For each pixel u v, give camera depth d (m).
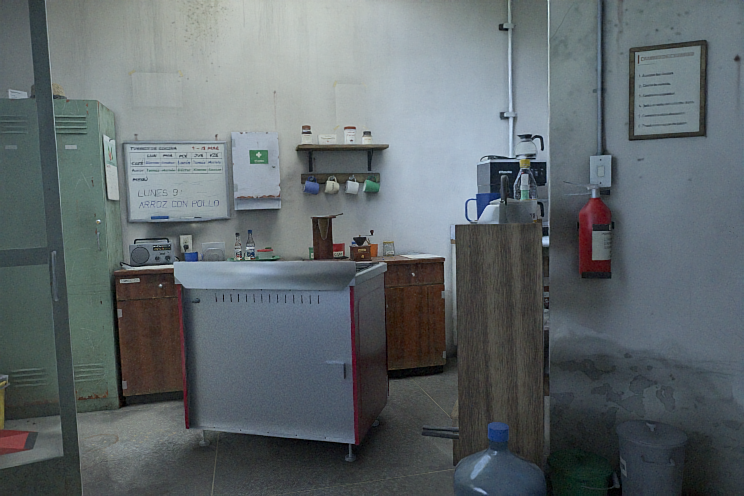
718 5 1.875
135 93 3.485
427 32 3.895
